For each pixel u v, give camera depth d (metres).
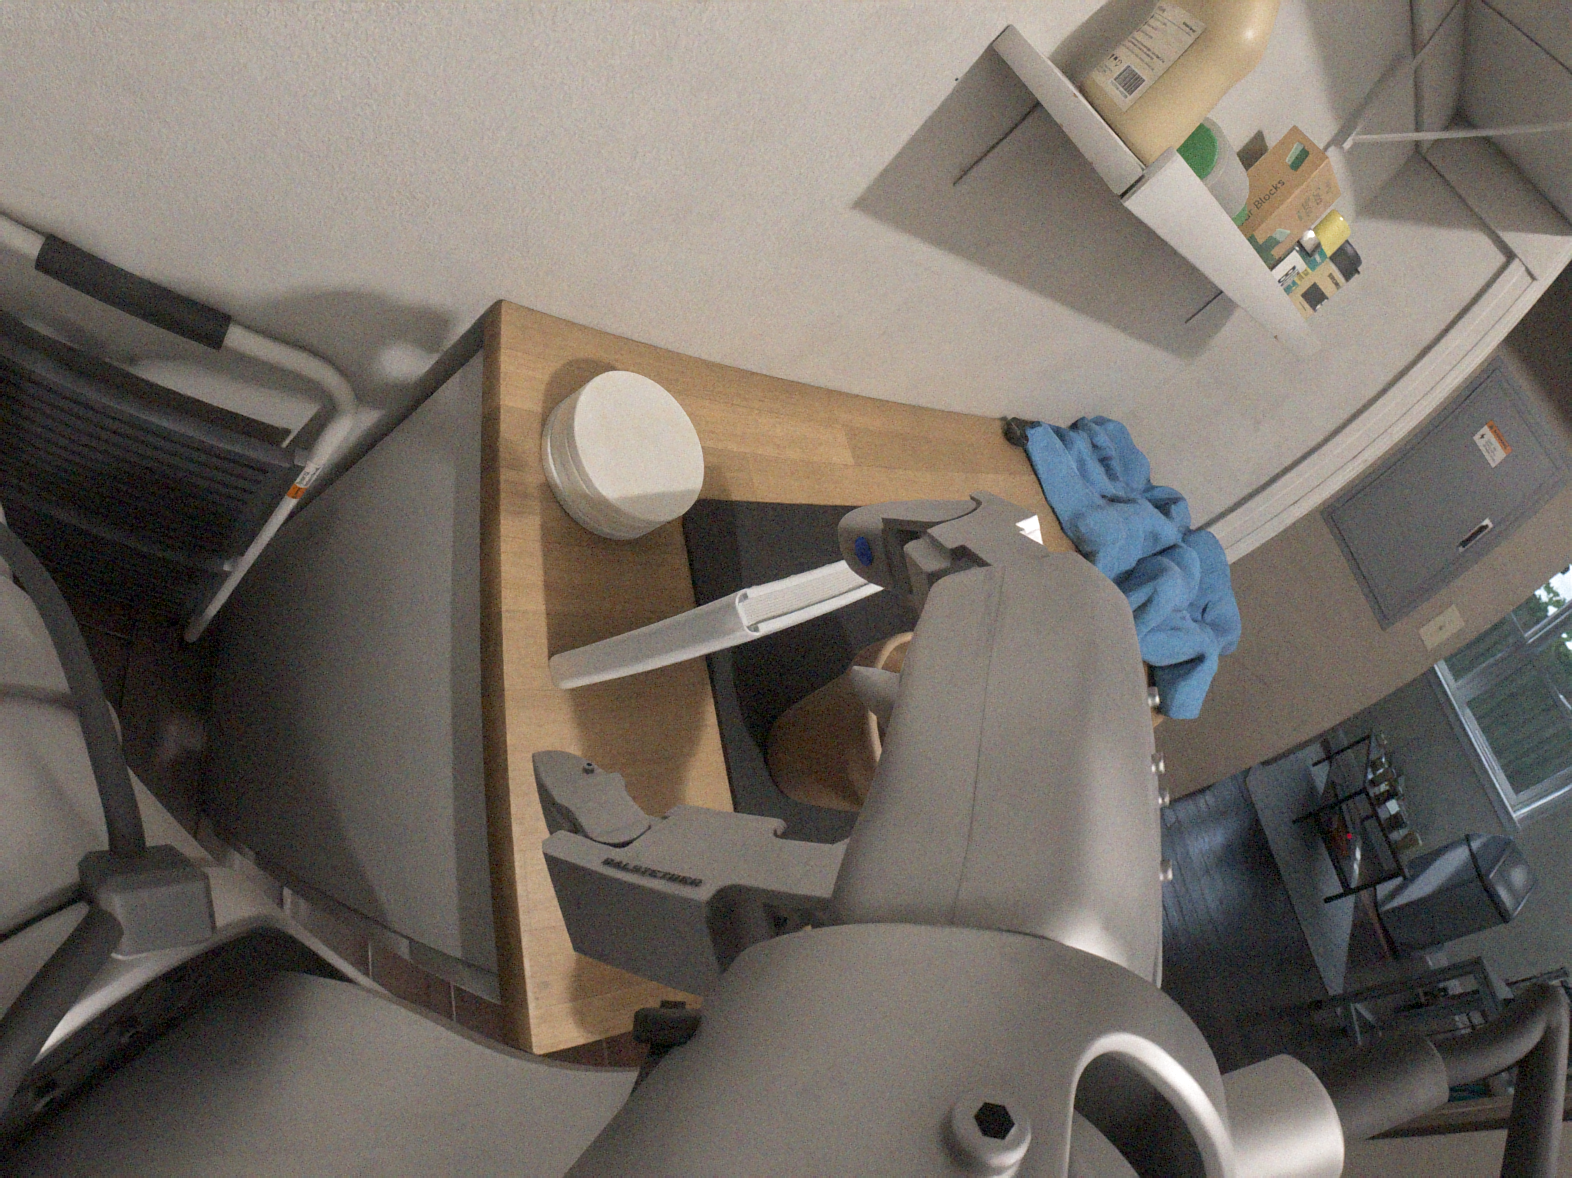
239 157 0.370
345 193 0.393
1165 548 0.598
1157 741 0.962
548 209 0.417
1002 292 0.556
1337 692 0.673
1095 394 0.780
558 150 0.392
